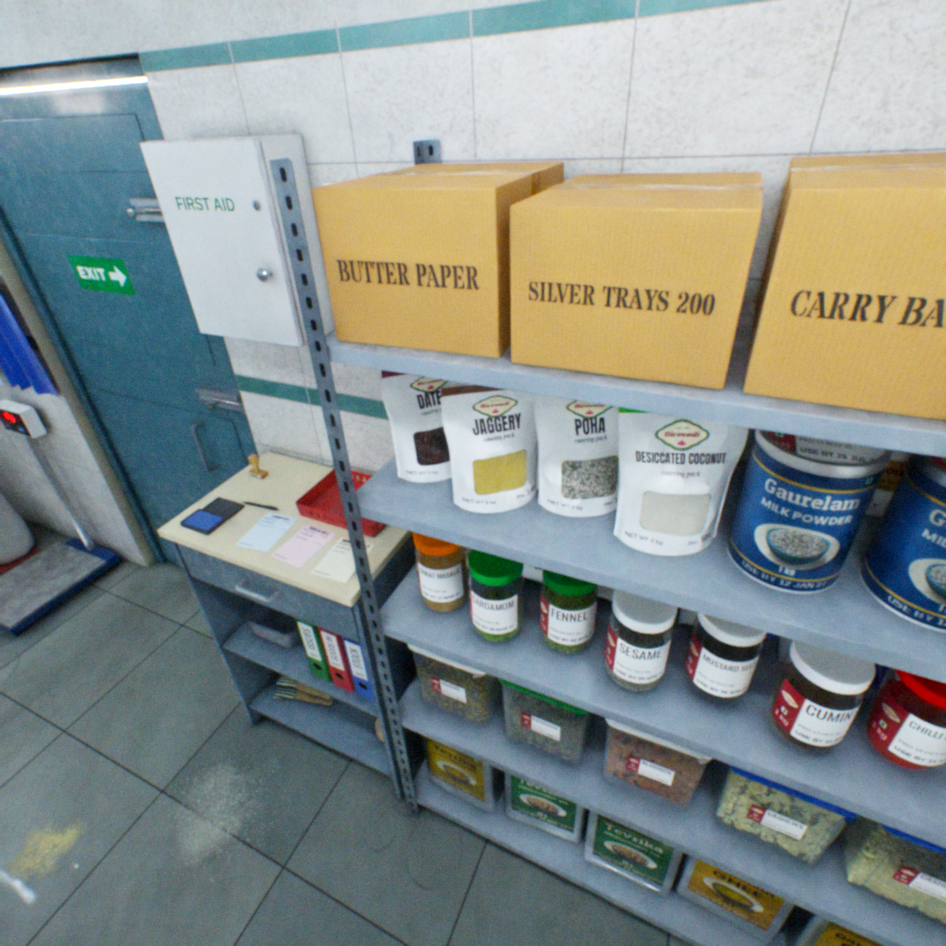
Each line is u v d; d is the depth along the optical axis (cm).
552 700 125.0
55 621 258.4
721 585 88.4
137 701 220.1
